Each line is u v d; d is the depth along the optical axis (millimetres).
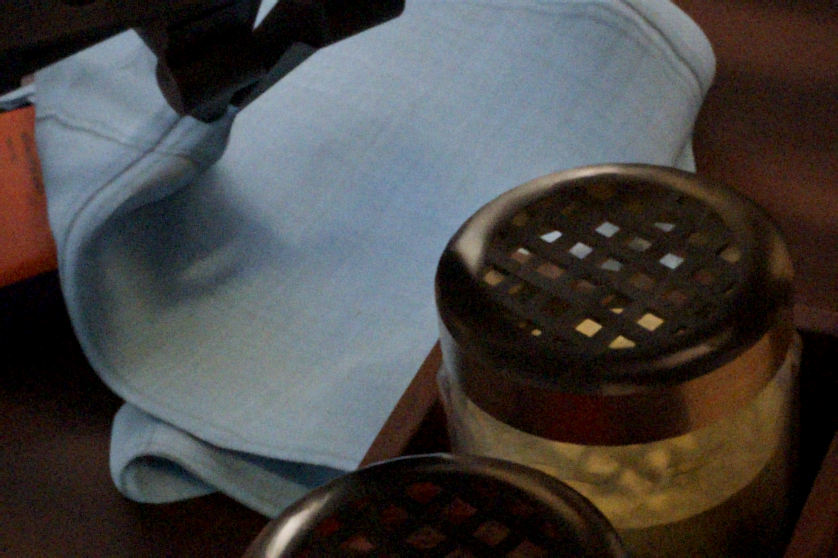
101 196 538
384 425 460
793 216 582
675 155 563
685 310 414
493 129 560
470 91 567
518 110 560
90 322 534
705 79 580
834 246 571
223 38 489
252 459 523
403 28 586
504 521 380
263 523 521
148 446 522
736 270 421
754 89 623
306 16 506
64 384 563
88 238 532
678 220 435
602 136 554
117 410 554
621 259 427
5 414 557
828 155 599
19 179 583
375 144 566
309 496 389
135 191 539
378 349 529
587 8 562
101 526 526
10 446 549
